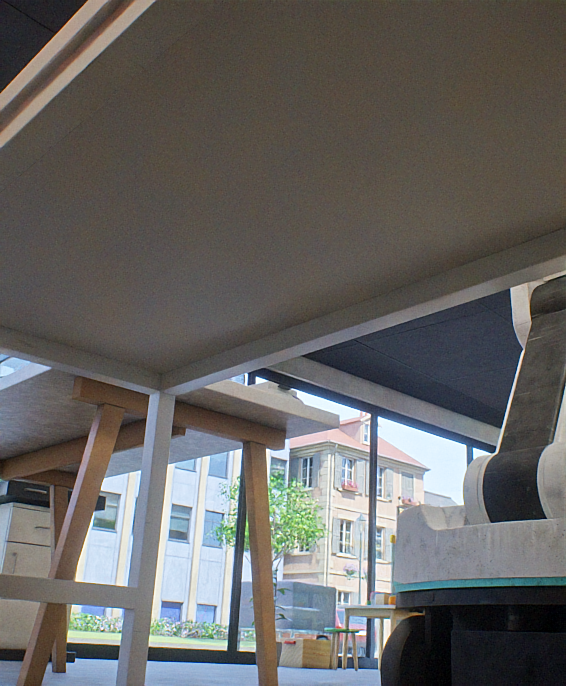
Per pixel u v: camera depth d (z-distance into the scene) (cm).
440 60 80.5
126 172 102.7
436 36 77.4
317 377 713.3
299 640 592.5
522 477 132.8
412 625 141.2
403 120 89.8
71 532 184.0
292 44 79.4
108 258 126.1
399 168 98.7
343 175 100.8
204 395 206.4
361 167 98.9
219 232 116.3
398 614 600.5
